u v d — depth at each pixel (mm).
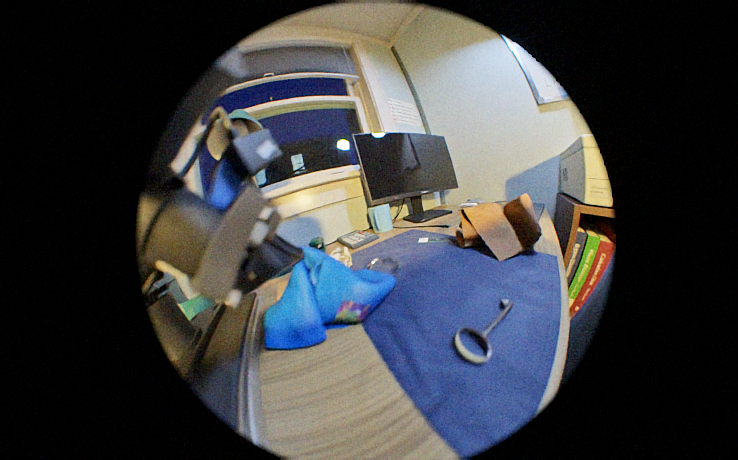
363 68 389
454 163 612
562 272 66
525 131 229
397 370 70
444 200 783
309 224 478
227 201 61
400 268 213
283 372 69
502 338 59
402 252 272
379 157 433
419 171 490
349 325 123
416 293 148
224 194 57
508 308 75
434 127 598
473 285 127
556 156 164
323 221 503
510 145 316
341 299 127
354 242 379
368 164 426
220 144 123
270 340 93
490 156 422
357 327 121
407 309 129
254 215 59
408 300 141
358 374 71
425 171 498
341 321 120
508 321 69
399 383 59
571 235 108
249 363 59
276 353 88
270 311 116
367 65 388
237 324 77
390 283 157
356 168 620
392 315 126
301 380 64
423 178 499
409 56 375
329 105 507
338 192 497
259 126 154
